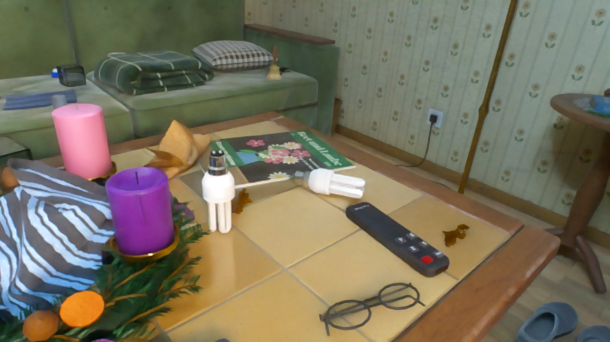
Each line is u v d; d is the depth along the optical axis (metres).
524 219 1.749
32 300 0.402
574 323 1.164
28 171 0.481
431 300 0.456
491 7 1.680
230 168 0.719
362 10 2.185
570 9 1.473
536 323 1.185
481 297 0.464
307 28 2.543
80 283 0.442
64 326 0.327
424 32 1.943
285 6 2.643
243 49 2.071
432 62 1.954
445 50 1.886
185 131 0.736
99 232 0.473
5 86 1.584
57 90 1.574
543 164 1.691
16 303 0.404
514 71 1.680
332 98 2.183
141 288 0.386
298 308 0.433
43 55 1.771
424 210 0.636
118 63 1.607
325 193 0.647
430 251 0.512
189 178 0.684
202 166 0.719
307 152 0.806
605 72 1.444
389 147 2.283
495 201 1.881
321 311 0.431
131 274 0.401
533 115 1.669
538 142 1.683
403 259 0.513
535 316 1.149
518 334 1.113
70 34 1.828
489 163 1.871
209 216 0.533
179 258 0.456
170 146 0.721
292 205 0.625
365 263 0.508
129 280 0.382
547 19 1.538
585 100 1.314
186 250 0.465
